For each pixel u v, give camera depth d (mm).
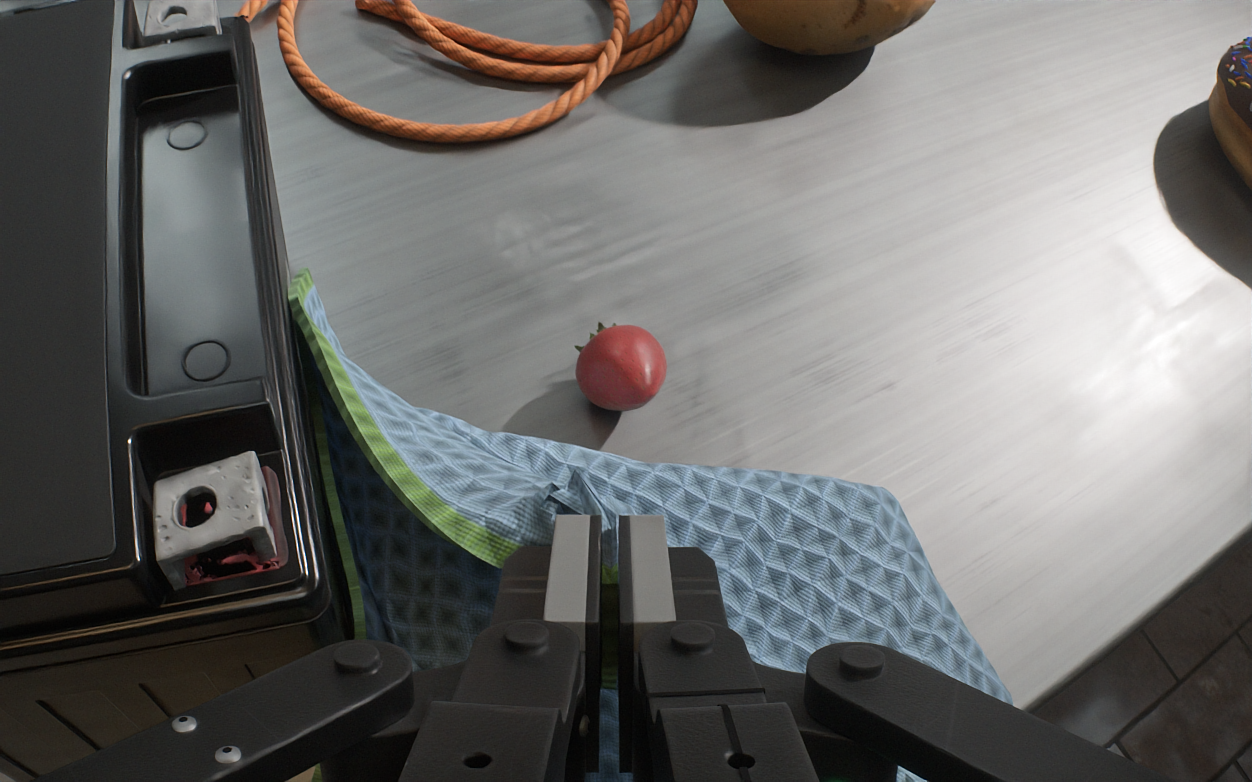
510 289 315
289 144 337
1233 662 1155
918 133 376
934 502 294
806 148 363
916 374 317
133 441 160
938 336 326
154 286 187
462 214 329
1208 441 318
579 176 343
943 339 326
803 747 92
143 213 196
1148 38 437
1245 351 342
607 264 325
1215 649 1163
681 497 256
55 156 188
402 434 197
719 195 346
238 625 166
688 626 121
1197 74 429
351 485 250
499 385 297
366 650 114
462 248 322
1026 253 351
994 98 394
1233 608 1196
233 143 208
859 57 395
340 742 105
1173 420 321
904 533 264
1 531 148
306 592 167
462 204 331
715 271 329
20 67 201
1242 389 332
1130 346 335
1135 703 1116
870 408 308
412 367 297
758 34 371
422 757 90
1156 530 298
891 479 296
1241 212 382
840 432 303
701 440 296
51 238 178
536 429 291
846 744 111
